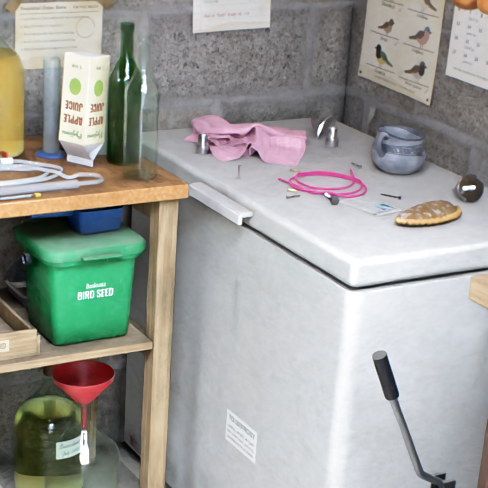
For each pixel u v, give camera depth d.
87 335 3.061
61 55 3.231
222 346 3.111
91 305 3.031
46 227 3.059
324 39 3.553
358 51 3.567
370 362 2.714
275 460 2.980
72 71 2.958
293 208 2.874
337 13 3.542
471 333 2.812
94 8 3.226
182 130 3.389
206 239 3.101
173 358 3.336
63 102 2.989
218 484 3.230
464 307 2.775
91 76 2.944
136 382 3.543
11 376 3.498
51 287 2.981
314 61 3.564
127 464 3.621
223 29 3.403
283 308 2.856
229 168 3.114
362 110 3.590
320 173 3.095
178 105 3.427
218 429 3.188
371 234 2.748
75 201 2.848
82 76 2.947
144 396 3.183
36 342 2.984
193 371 3.254
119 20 3.271
